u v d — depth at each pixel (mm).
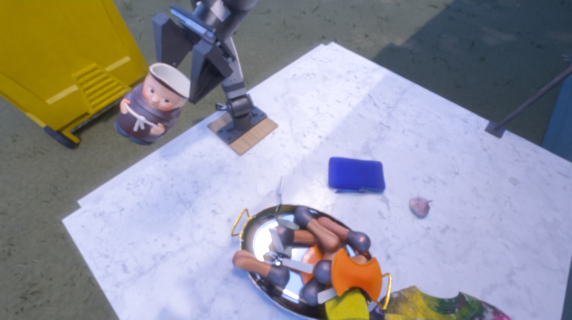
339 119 875
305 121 862
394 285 572
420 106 934
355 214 670
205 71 363
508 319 539
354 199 696
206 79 375
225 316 523
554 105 2119
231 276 568
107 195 669
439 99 963
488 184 745
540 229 668
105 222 627
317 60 1078
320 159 771
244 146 771
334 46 1149
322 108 904
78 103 1476
